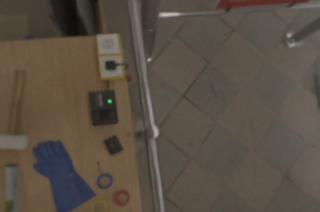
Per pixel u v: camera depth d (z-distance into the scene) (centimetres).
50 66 111.5
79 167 109.5
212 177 195.1
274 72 211.4
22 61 109.9
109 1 195.3
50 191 106.9
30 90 109.4
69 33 159.3
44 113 109.3
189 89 198.8
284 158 205.7
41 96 109.8
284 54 214.3
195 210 190.8
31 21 185.2
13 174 101.7
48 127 109.1
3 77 108.2
